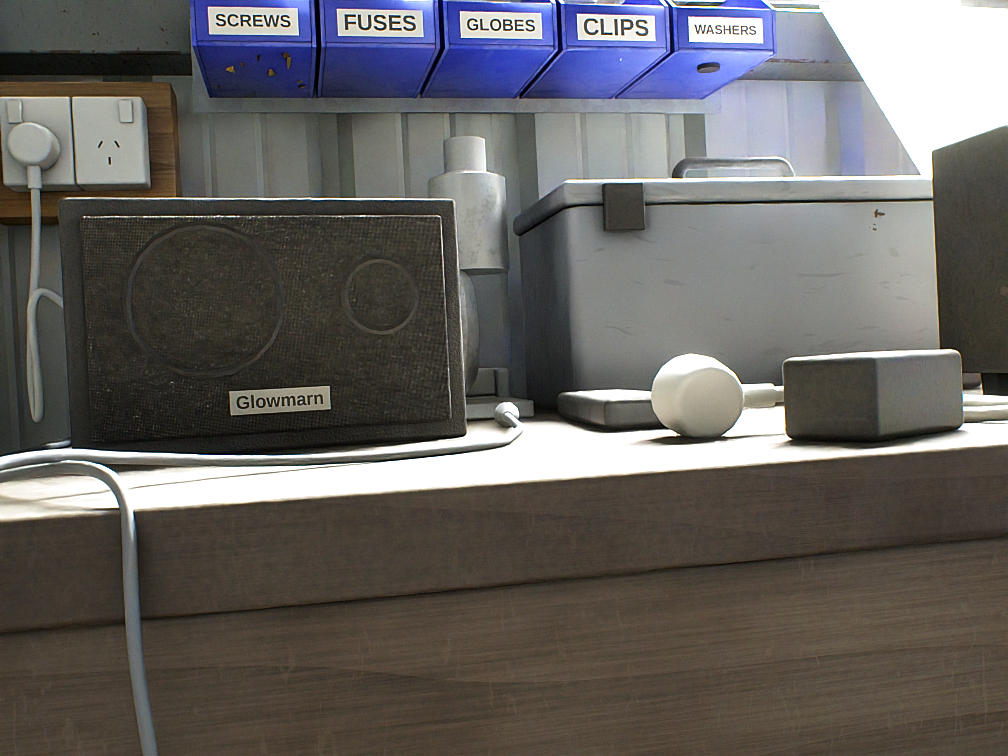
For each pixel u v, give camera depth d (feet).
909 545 1.218
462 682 1.104
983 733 1.239
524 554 1.077
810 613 1.189
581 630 1.131
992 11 3.486
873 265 2.502
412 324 1.722
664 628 1.152
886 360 1.289
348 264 1.686
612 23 2.645
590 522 1.092
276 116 3.225
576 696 1.131
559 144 3.418
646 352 2.381
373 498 1.044
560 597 1.126
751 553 1.131
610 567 1.097
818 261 2.471
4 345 3.063
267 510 1.022
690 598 1.158
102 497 1.109
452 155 2.434
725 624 1.167
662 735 1.152
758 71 3.440
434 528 1.057
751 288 2.435
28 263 3.076
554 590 1.125
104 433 1.562
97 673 1.026
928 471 1.176
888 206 2.509
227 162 3.195
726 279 2.422
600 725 1.137
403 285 1.717
